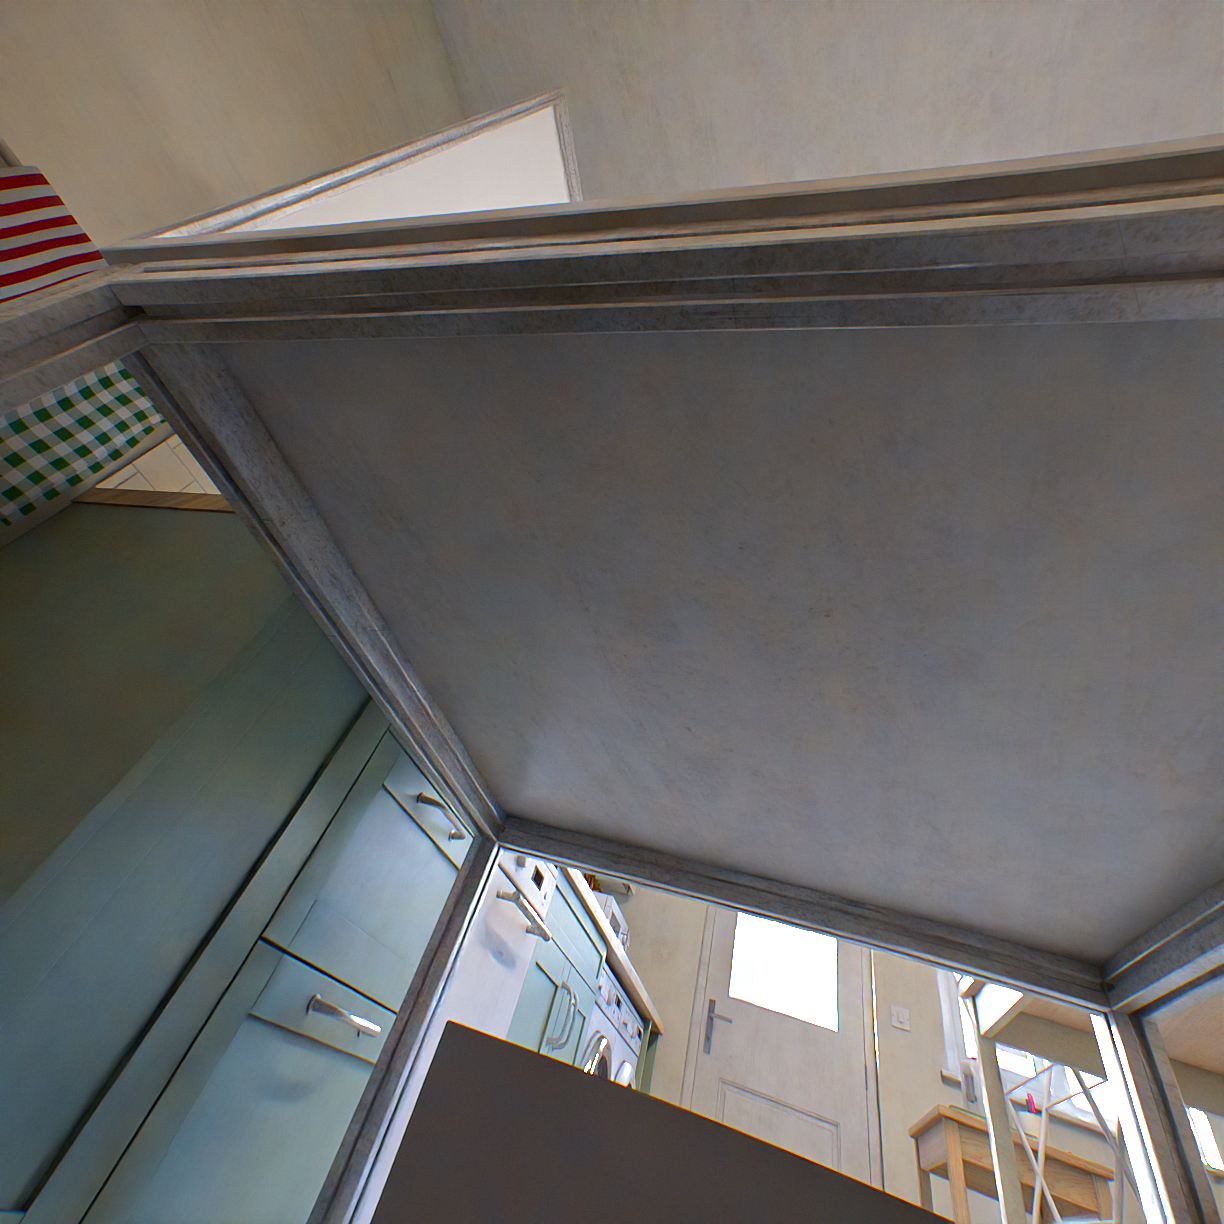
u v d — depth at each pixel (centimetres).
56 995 56.1
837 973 329.0
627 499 46.3
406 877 103.3
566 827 99.2
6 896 50.9
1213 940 58.8
